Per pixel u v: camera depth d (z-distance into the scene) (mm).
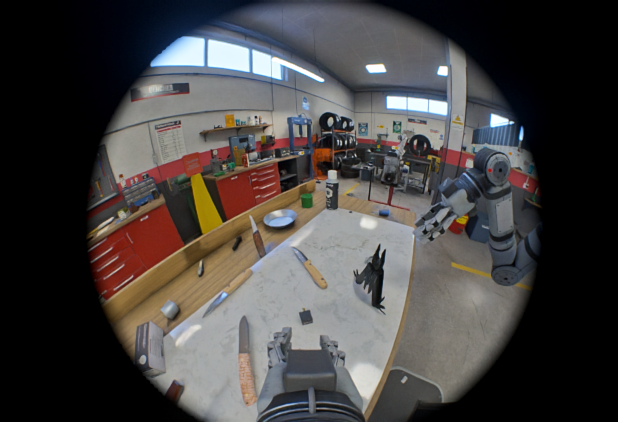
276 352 114
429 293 1121
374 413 327
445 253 1540
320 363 72
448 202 230
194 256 456
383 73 3493
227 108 1945
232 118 1989
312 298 363
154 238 1158
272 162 2440
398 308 310
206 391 138
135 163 1061
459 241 1697
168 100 1108
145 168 1209
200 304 322
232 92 1869
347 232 610
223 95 1769
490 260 1243
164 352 175
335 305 341
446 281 1186
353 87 5374
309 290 385
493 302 780
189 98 1348
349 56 2717
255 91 2216
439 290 1119
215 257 498
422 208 2686
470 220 1755
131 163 1011
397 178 1673
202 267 449
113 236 715
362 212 760
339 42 2080
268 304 346
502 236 181
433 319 892
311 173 4114
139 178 1170
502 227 175
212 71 1390
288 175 3153
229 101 1911
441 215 245
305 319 288
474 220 1618
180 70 999
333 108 4665
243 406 132
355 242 552
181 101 1273
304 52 2558
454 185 217
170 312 252
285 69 2532
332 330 284
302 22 1382
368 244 538
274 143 2990
